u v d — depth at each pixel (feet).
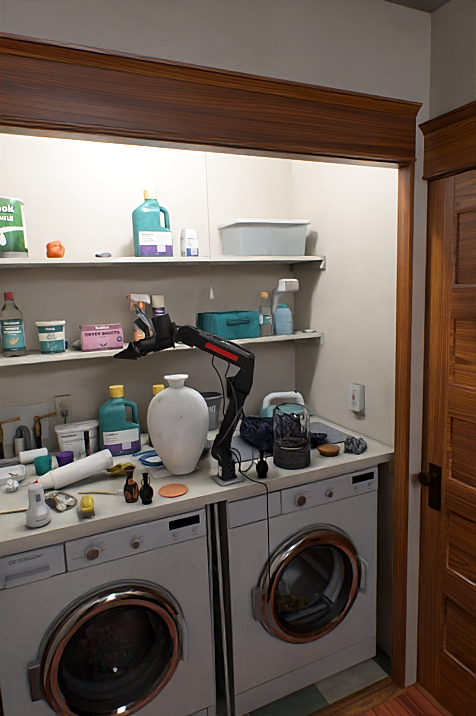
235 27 4.223
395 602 6.165
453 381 5.346
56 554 4.659
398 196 5.445
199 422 5.389
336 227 6.969
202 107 4.116
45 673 4.619
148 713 5.316
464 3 4.736
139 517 4.747
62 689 4.744
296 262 7.761
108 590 4.848
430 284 5.475
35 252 6.461
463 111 4.721
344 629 6.421
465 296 5.059
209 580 5.563
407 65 5.057
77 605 4.742
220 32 4.172
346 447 6.097
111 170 6.745
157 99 3.949
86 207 6.665
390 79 4.987
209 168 7.346
